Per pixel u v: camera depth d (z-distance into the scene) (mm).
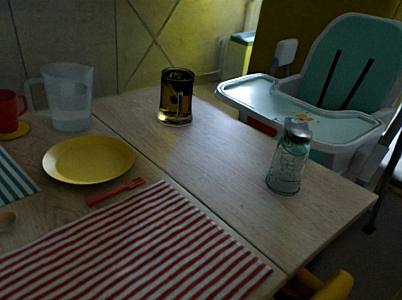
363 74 1268
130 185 721
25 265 546
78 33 2199
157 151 848
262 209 710
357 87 1286
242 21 3182
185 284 542
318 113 1103
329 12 1793
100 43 2326
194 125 982
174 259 579
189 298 524
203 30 2901
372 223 1701
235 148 900
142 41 2540
